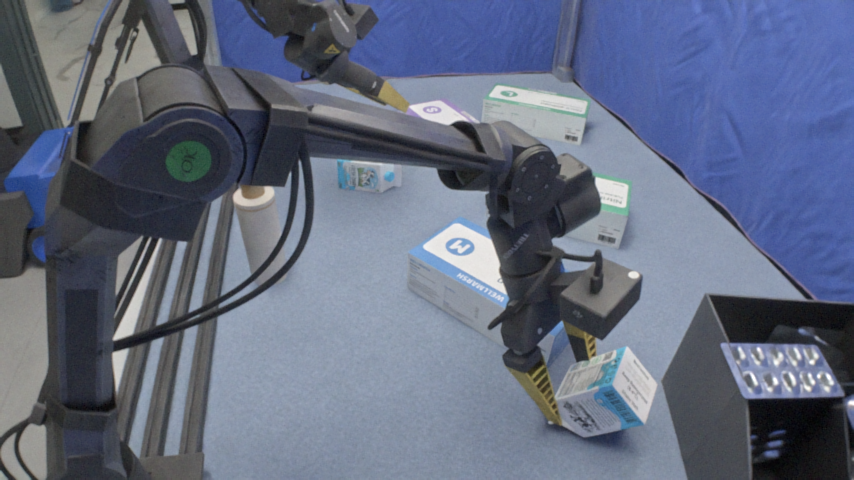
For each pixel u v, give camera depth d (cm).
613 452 55.1
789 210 78.1
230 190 92.3
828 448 43.1
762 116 83.0
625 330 70.0
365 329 69.3
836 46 64.2
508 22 140.9
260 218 68.1
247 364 63.9
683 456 53.6
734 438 43.8
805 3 69.5
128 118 24.6
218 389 60.6
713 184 97.2
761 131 83.7
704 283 78.1
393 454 54.8
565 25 139.7
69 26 487.3
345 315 71.3
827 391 42.4
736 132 89.4
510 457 54.7
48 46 430.7
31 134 202.0
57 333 28.8
